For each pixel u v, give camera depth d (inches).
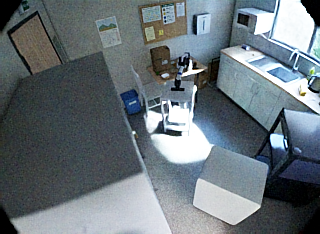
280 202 70.20
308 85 71.11
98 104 23.84
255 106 98.54
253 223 66.22
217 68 135.47
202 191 56.89
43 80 32.32
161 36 104.54
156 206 24.24
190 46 118.22
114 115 21.72
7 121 23.94
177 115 105.77
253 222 66.51
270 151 62.20
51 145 19.18
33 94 28.77
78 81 29.62
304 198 62.54
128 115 125.61
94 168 16.35
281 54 90.08
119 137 18.90
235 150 93.82
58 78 31.81
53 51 67.75
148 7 89.55
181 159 93.92
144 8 89.14
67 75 32.13
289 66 87.75
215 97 128.97
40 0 64.06
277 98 80.80
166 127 105.07
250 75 93.44
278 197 65.30
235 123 108.03
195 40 116.40
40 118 23.25
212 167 52.58
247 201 44.84
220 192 49.86
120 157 16.96
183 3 95.02
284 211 66.96
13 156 18.51
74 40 86.33
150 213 25.63
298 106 70.37
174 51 116.03
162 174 88.79
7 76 29.68
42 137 20.34
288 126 51.75
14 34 35.79
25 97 28.47
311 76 67.52
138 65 112.51
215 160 54.20
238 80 104.96
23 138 20.63
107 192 15.49
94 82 28.55
